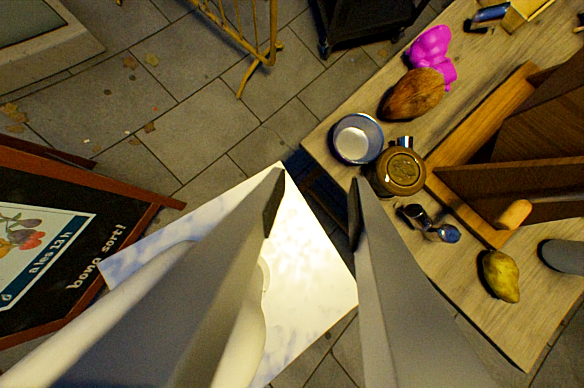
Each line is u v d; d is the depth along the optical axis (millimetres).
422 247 541
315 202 1305
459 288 535
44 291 793
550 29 697
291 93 1413
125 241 957
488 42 671
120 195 853
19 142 804
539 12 655
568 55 688
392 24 1362
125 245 965
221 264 54
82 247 823
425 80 496
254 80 1394
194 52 1373
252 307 267
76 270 845
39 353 208
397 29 1488
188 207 1207
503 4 618
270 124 1357
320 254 555
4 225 638
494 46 671
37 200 665
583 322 1377
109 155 1207
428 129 603
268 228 79
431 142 597
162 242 514
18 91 1213
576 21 708
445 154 572
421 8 1329
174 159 1244
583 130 361
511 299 507
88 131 1216
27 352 1043
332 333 1191
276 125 1361
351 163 557
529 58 675
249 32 1447
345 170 552
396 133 589
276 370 500
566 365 1324
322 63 1481
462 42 663
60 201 707
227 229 64
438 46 567
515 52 675
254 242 70
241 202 76
